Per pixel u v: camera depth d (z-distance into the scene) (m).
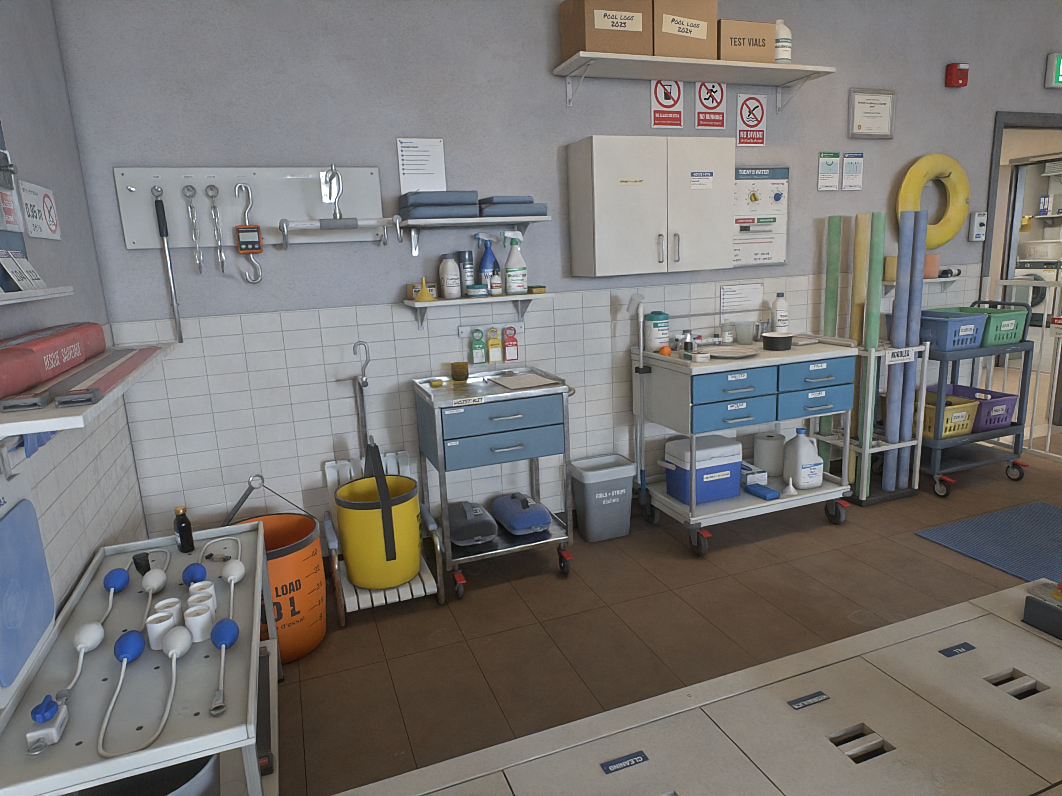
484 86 2.935
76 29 2.396
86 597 1.811
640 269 3.062
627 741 1.386
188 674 1.446
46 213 2.001
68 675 1.463
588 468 3.416
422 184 2.911
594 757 1.347
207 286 2.693
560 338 3.277
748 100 3.405
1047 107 4.164
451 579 3.005
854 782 1.255
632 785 1.272
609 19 2.783
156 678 1.437
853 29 3.557
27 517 1.371
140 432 2.699
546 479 3.390
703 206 3.119
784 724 1.414
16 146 1.837
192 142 2.585
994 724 1.386
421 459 3.085
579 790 1.266
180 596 1.793
